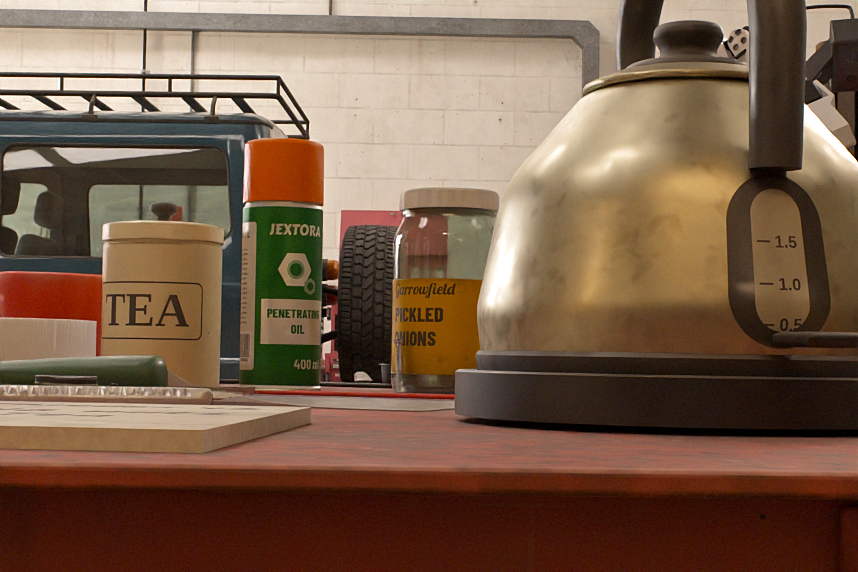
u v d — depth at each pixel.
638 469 0.428
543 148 0.703
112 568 0.446
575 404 0.633
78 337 0.976
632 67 0.708
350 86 9.727
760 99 0.631
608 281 0.640
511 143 9.724
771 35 0.629
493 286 0.696
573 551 0.454
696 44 0.717
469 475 0.423
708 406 0.615
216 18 9.634
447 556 0.452
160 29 9.684
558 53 9.753
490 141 9.723
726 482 0.427
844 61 1.426
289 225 1.199
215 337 1.278
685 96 0.672
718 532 0.457
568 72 9.748
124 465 0.418
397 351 1.214
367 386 1.376
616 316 0.636
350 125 9.716
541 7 9.764
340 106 9.721
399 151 9.713
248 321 1.205
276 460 0.437
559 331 0.652
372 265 6.616
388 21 9.647
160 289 1.244
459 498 0.452
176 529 0.447
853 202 0.661
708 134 0.654
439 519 0.452
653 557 0.455
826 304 0.635
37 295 1.304
